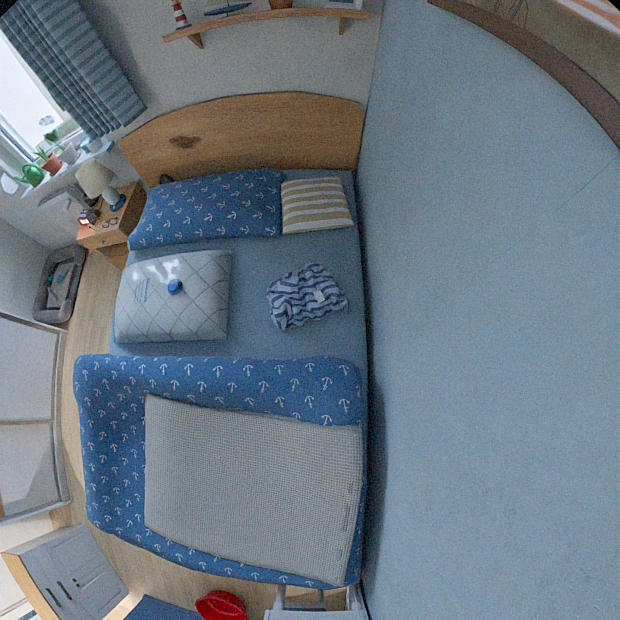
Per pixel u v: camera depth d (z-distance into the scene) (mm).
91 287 1579
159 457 744
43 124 540
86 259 1650
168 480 720
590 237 113
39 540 652
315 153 1065
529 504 153
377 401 878
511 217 214
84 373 678
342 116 842
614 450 78
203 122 819
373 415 929
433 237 431
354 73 653
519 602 92
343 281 980
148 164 990
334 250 1013
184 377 753
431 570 295
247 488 746
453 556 251
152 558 1071
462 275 340
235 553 654
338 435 690
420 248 498
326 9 344
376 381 906
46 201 913
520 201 193
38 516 900
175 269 882
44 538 707
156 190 993
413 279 550
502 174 212
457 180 316
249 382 756
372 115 752
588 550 59
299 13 358
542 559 101
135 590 947
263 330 939
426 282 478
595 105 52
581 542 71
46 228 1263
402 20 296
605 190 85
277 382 762
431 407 441
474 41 150
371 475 883
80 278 1597
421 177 447
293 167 1160
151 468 737
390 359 738
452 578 227
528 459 176
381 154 715
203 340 931
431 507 370
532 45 71
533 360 194
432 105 328
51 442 1153
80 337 1477
